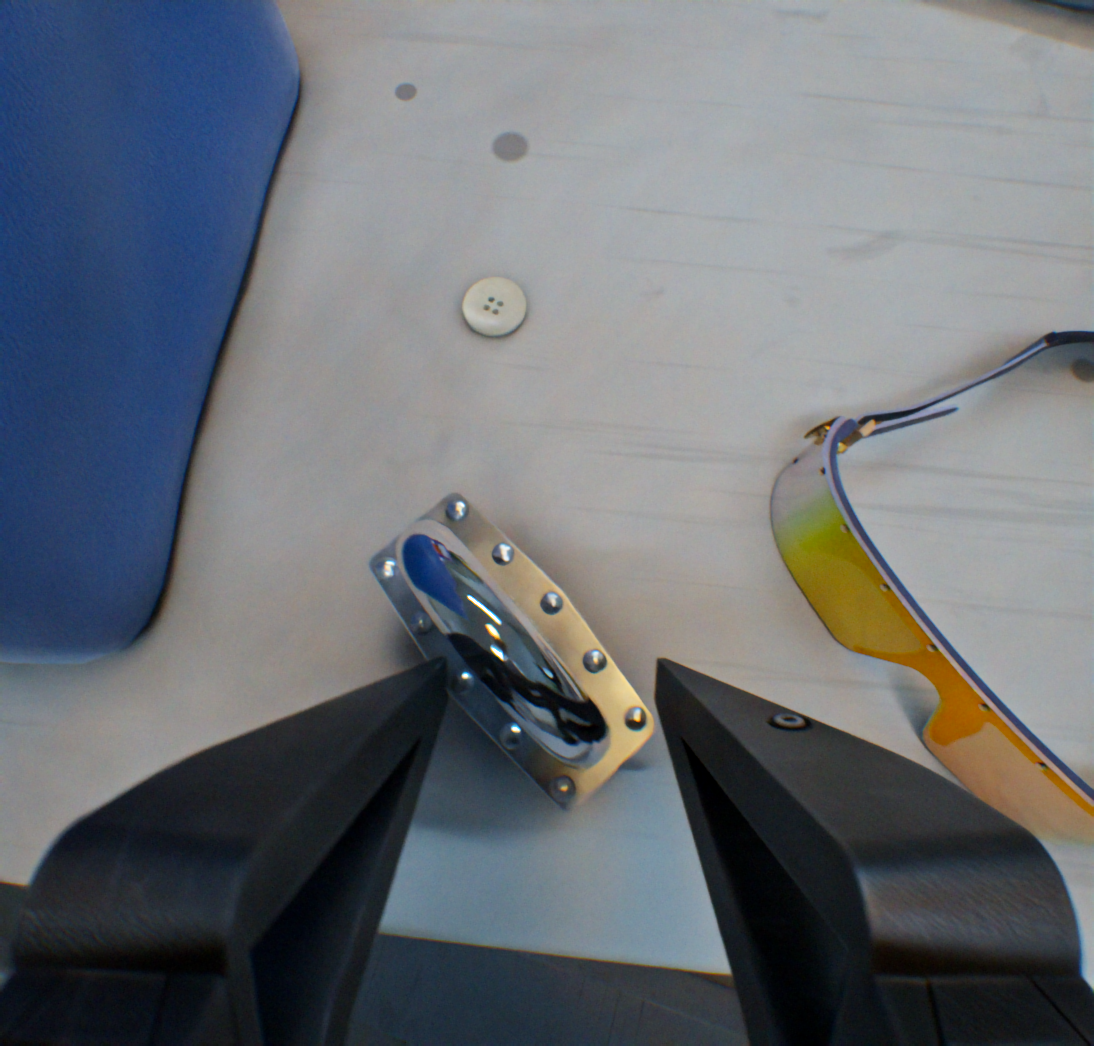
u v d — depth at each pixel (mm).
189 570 194
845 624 181
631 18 255
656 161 236
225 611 191
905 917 60
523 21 255
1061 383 212
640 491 201
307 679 185
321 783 79
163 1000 59
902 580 193
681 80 247
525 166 235
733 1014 599
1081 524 198
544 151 237
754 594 192
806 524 182
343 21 255
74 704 183
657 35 253
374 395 210
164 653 187
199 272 195
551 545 196
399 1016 569
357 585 193
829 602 183
